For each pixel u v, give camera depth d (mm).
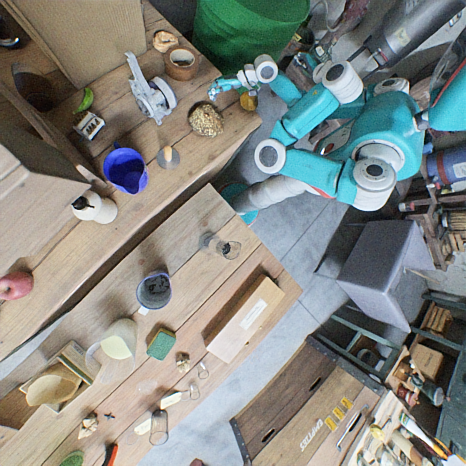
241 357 654
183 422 1327
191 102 550
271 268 696
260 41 753
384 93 315
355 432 851
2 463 421
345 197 344
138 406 534
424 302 2543
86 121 425
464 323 2106
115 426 505
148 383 549
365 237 1477
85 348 495
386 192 279
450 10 775
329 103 301
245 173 1533
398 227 1256
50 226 382
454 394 1556
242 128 602
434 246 1600
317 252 1752
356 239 1932
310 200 1735
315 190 553
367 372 1476
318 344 1556
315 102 301
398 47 912
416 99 1010
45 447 444
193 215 611
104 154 474
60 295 432
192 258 607
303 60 364
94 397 491
